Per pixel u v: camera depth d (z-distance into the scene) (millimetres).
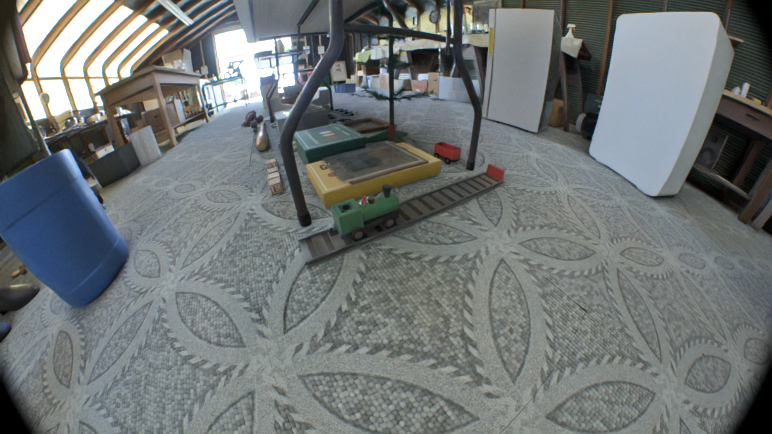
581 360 173
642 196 529
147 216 487
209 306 268
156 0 1280
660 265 251
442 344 241
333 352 235
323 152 638
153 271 305
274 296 302
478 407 164
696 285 162
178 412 118
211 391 158
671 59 256
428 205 499
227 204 533
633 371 124
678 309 152
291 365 213
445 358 224
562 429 110
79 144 1174
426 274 342
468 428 145
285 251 388
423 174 600
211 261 353
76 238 163
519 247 377
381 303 300
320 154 636
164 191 643
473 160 646
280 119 1024
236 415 143
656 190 474
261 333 246
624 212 445
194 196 586
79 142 1171
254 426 138
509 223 440
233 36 5285
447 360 221
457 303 292
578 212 460
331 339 250
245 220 470
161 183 722
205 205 533
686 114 270
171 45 2890
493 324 255
